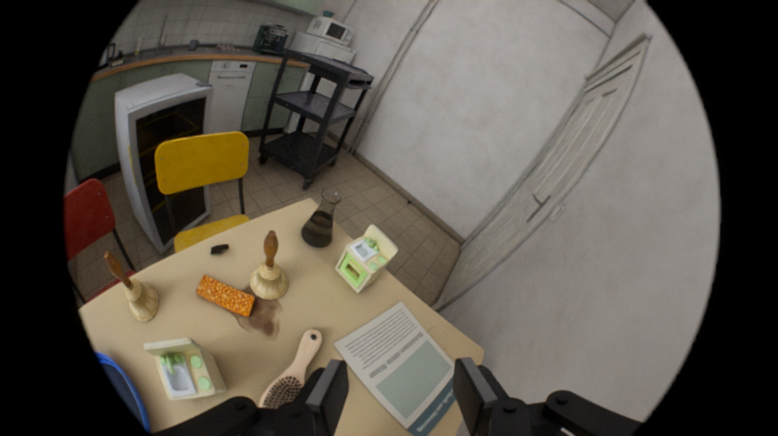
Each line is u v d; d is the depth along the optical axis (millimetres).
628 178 349
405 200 2501
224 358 220
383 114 2343
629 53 378
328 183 2025
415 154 2318
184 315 221
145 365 96
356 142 2578
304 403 51
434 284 1695
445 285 1740
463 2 1424
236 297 303
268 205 1450
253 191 1460
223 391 167
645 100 289
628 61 404
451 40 1682
